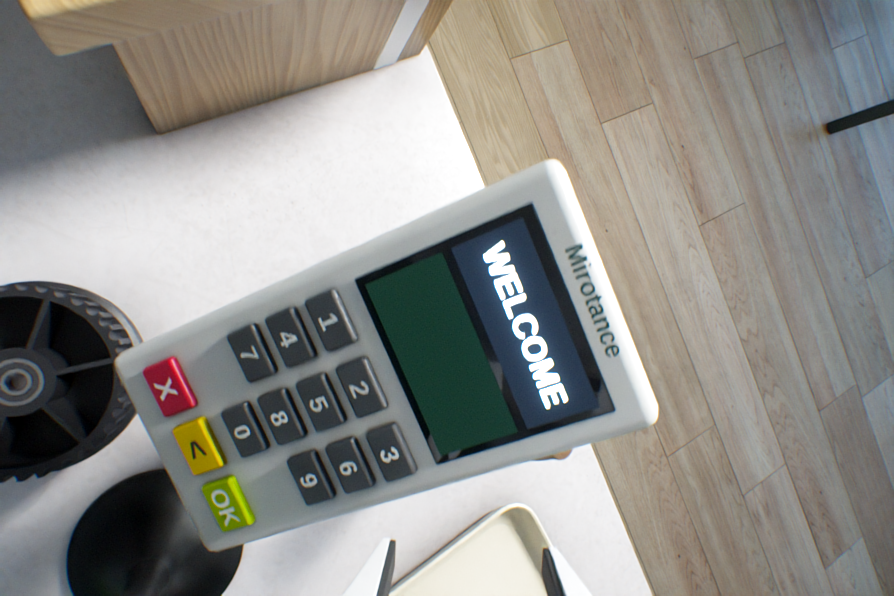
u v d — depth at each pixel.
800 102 1.801
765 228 1.733
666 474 1.576
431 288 0.159
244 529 0.194
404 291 0.161
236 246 0.348
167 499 0.321
